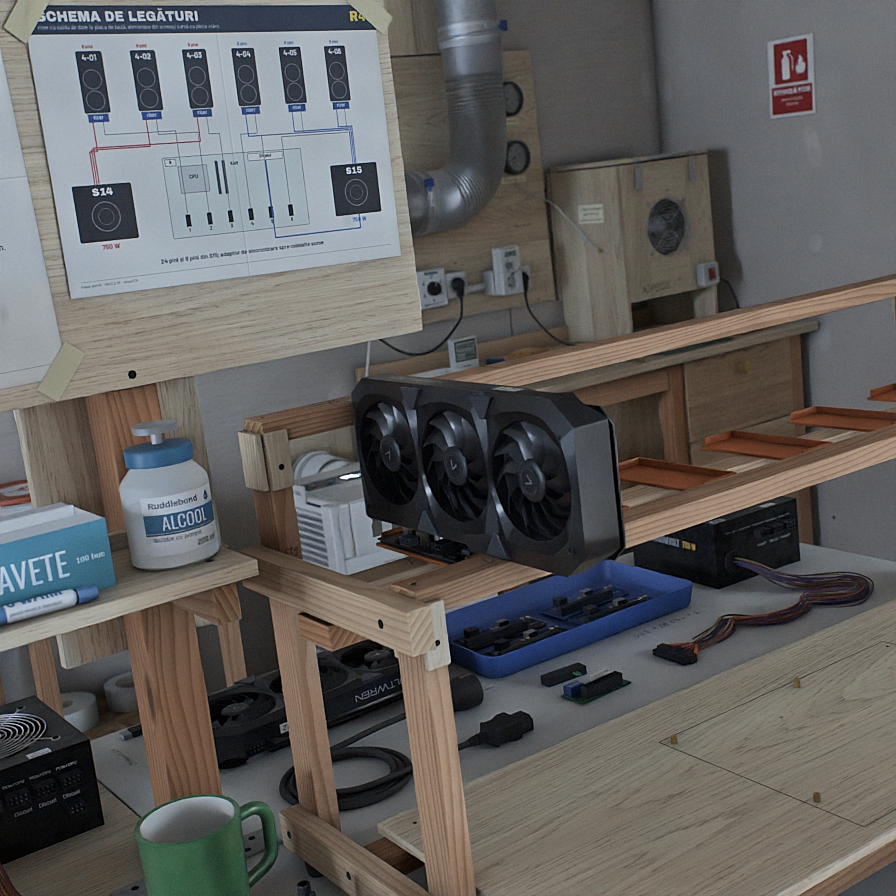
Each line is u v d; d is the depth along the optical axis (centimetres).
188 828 104.9
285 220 107.6
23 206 95.5
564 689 138.4
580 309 367.8
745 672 127.5
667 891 91.8
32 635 86.3
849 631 134.9
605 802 105.2
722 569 166.7
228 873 99.3
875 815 98.8
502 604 165.3
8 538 89.4
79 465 105.5
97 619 88.7
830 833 97.0
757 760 109.4
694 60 374.2
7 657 294.0
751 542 169.0
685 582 162.6
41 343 97.2
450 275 344.4
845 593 157.0
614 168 344.9
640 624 157.1
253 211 105.9
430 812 93.7
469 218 330.5
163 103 100.8
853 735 112.0
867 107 331.4
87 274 98.7
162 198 101.5
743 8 356.5
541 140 365.4
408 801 119.9
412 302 115.7
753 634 150.3
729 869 93.7
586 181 354.8
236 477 321.7
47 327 97.4
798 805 101.4
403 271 114.8
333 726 138.0
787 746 111.3
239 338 106.5
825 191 346.7
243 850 101.5
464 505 98.9
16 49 94.4
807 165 349.7
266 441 103.1
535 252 365.7
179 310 103.3
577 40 369.1
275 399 325.7
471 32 322.9
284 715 132.7
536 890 93.8
